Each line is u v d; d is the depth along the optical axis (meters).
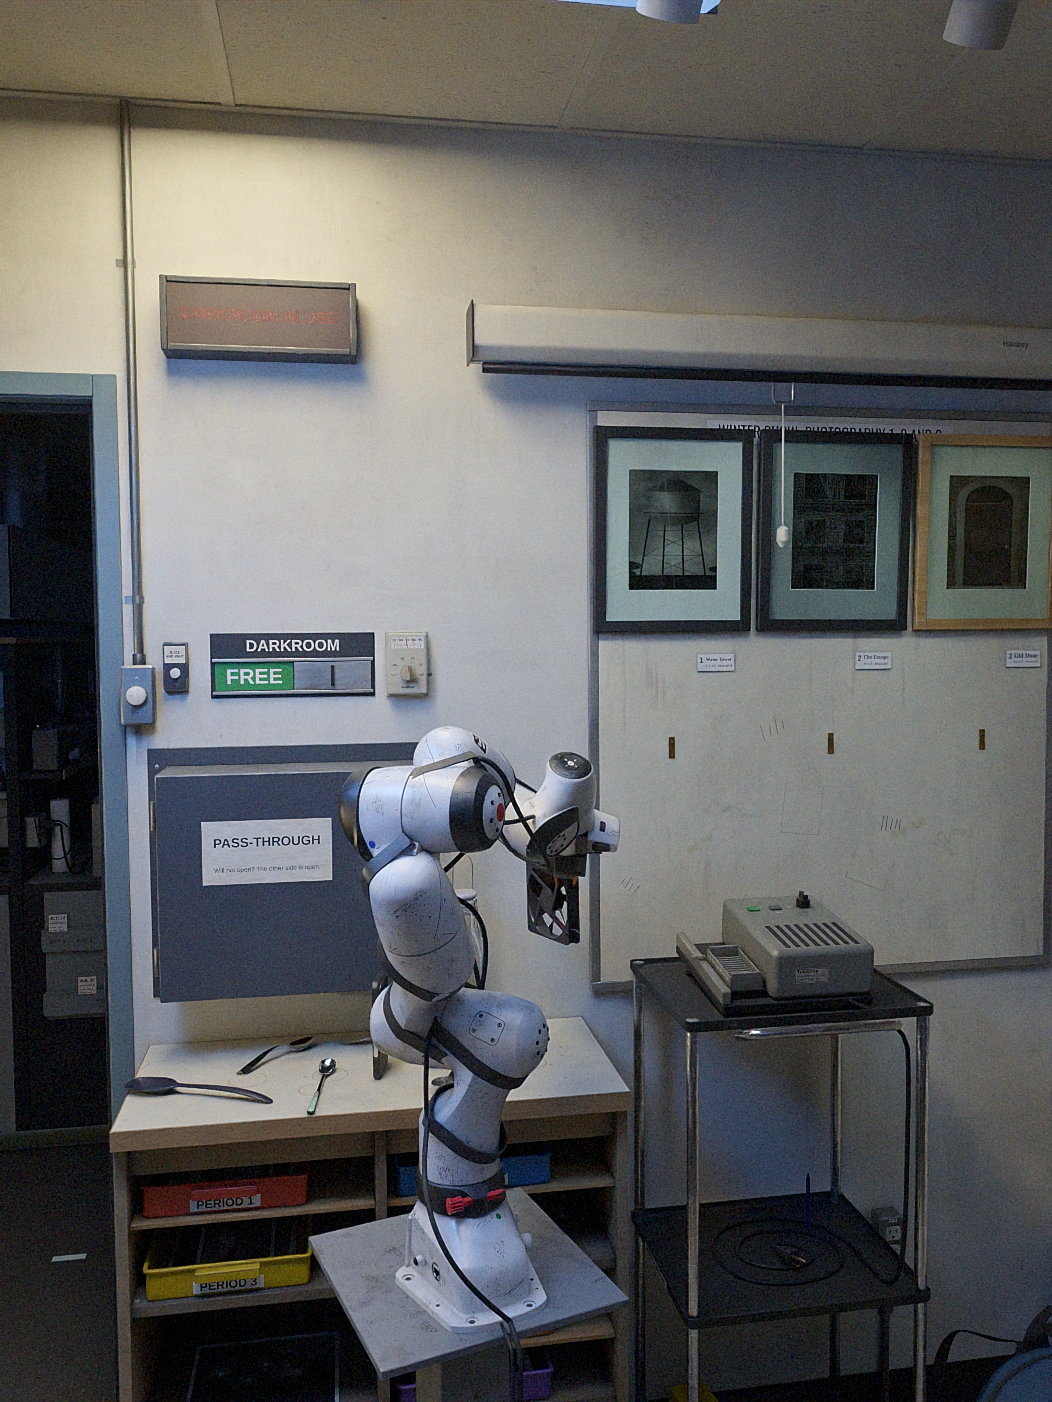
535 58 1.883
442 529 2.156
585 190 2.171
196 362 2.065
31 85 1.961
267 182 2.071
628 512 2.183
